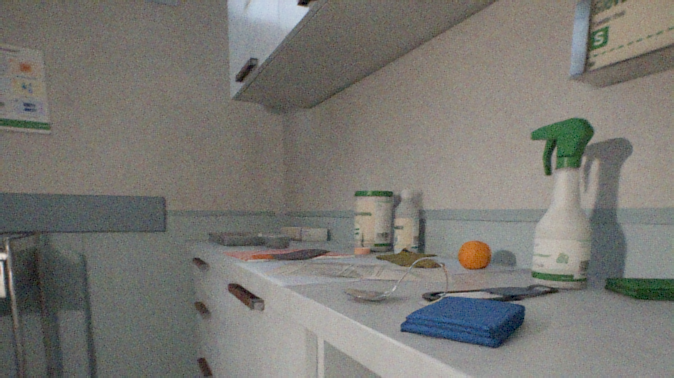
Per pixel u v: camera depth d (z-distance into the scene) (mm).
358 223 1165
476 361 294
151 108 1821
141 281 1900
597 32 610
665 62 575
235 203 2032
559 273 580
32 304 1734
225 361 1143
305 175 1854
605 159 686
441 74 1027
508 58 846
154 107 1826
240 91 1517
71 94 1693
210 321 1336
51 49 1648
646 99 628
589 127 560
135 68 1775
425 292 557
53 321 1774
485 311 377
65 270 1768
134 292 1894
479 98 922
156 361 1975
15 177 1654
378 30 1000
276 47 1114
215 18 1880
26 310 1728
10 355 1727
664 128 609
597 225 705
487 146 910
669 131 604
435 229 1085
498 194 892
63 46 1662
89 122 1732
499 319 344
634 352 316
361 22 959
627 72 612
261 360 802
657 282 552
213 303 1262
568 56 732
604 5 600
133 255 1871
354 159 1447
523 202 836
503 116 866
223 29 1901
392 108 1224
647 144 630
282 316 669
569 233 570
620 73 617
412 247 1078
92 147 1748
